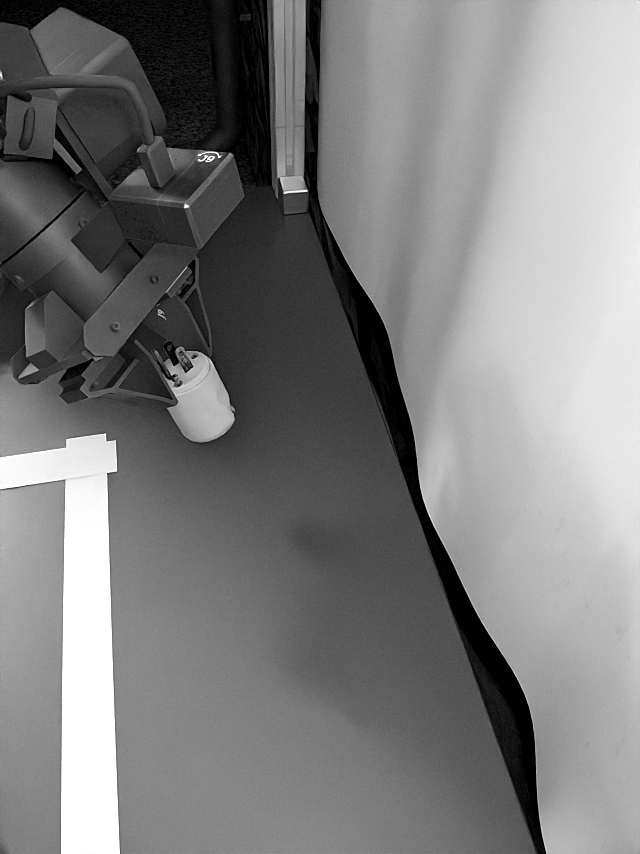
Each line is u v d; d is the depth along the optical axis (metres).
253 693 0.402
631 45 0.211
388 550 0.465
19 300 0.618
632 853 0.266
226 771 0.374
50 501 0.483
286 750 0.382
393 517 0.482
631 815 0.266
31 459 0.505
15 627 0.423
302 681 0.407
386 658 0.417
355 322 1.141
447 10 0.370
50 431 0.523
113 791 0.366
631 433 0.257
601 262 0.247
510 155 0.297
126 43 0.326
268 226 0.699
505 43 0.300
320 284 0.642
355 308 1.126
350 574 0.453
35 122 0.311
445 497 0.446
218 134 1.993
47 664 0.409
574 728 0.329
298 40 0.611
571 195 0.257
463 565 0.442
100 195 0.375
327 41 0.594
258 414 0.539
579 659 0.329
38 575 0.446
